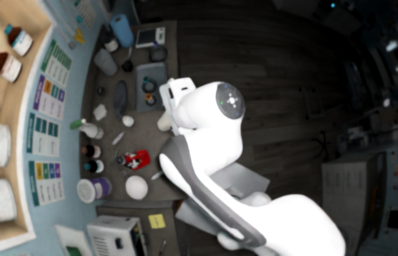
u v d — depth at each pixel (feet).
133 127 2.591
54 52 1.348
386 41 5.482
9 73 0.467
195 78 6.186
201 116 0.935
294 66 6.974
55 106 1.520
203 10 7.244
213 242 4.828
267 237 0.561
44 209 0.974
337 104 6.869
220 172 2.778
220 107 0.823
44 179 1.132
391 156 2.562
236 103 0.880
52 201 1.167
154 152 2.538
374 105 7.337
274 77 6.624
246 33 7.099
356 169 3.600
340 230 0.608
